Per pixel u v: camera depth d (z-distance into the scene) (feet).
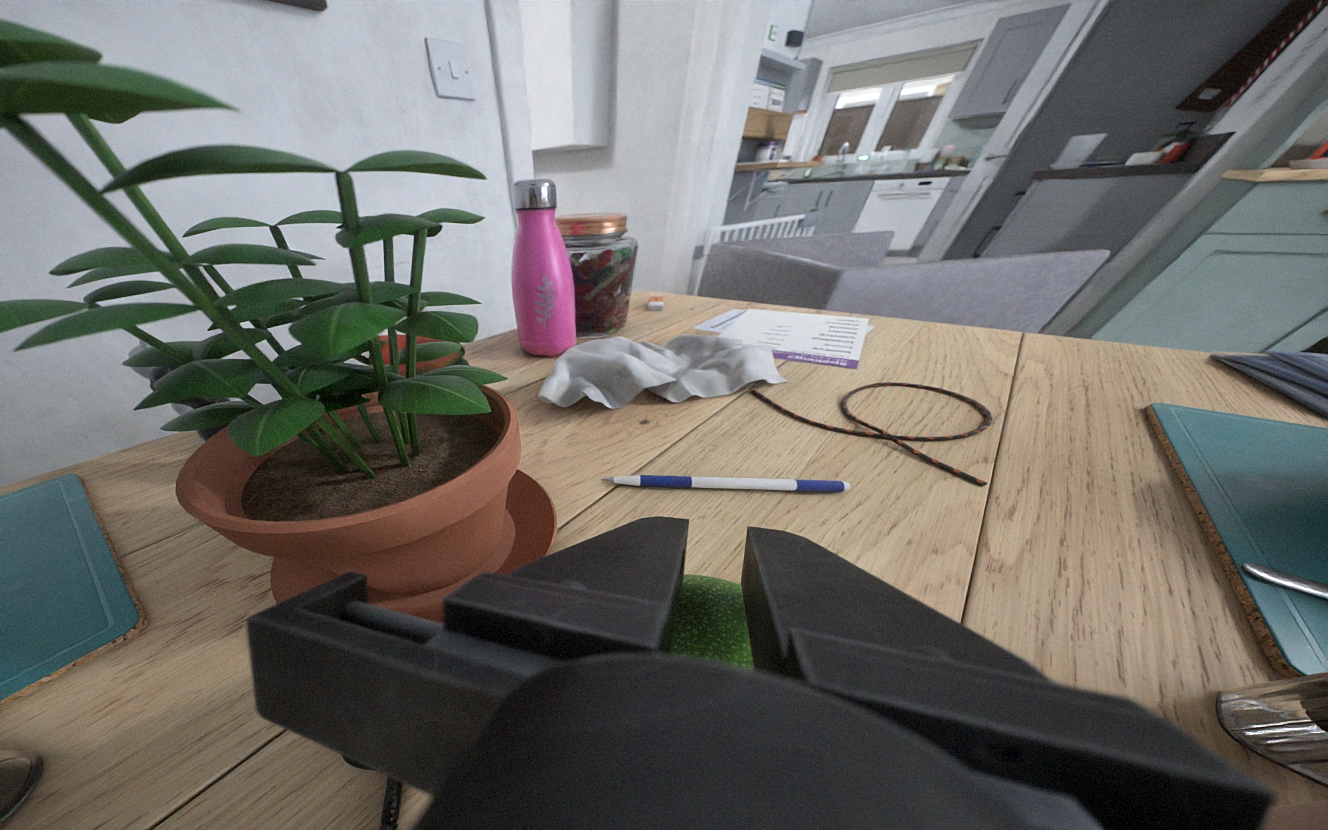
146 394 2.139
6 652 0.559
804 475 0.829
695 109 4.219
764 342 1.505
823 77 13.598
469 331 0.340
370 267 2.597
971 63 11.607
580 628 0.186
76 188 0.196
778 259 3.562
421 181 2.546
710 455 0.906
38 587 0.655
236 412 0.432
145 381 2.109
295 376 0.380
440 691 0.174
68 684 0.533
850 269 2.956
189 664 0.549
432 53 2.224
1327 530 0.623
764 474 0.838
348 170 0.243
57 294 1.754
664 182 5.311
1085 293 5.595
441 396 0.354
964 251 7.890
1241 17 5.073
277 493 0.486
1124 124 6.014
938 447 0.889
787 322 1.698
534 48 4.698
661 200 5.477
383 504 0.457
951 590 0.587
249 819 0.406
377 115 2.217
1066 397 1.048
